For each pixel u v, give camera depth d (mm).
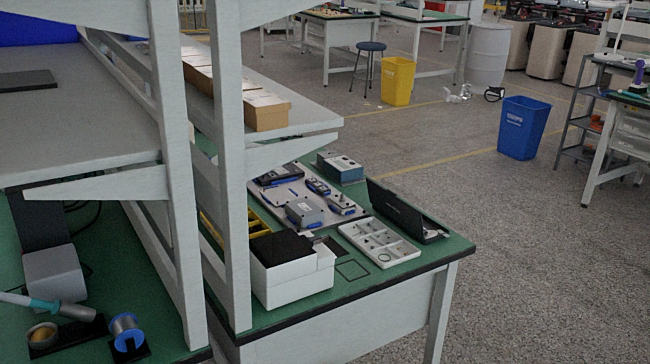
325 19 5432
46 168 777
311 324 1308
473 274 2625
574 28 6291
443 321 1569
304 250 1202
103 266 1280
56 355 1008
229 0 785
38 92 1127
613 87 5843
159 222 992
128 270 1269
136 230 1378
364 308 1404
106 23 720
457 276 2604
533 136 3950
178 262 941
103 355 1013
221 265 1136
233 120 872
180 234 905
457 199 3388
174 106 805
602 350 2164
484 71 5639
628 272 2697
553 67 6393
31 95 1105
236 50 824
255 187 1687
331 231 1476
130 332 981
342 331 1391
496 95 5493
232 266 1000
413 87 5946
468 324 2279
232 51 821
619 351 2163
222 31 798
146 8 741
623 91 2978
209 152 1971
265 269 1092
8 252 1318
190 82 1237
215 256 1167
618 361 2110
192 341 1021
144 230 1264
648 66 2983
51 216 1258
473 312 2354
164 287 1214
